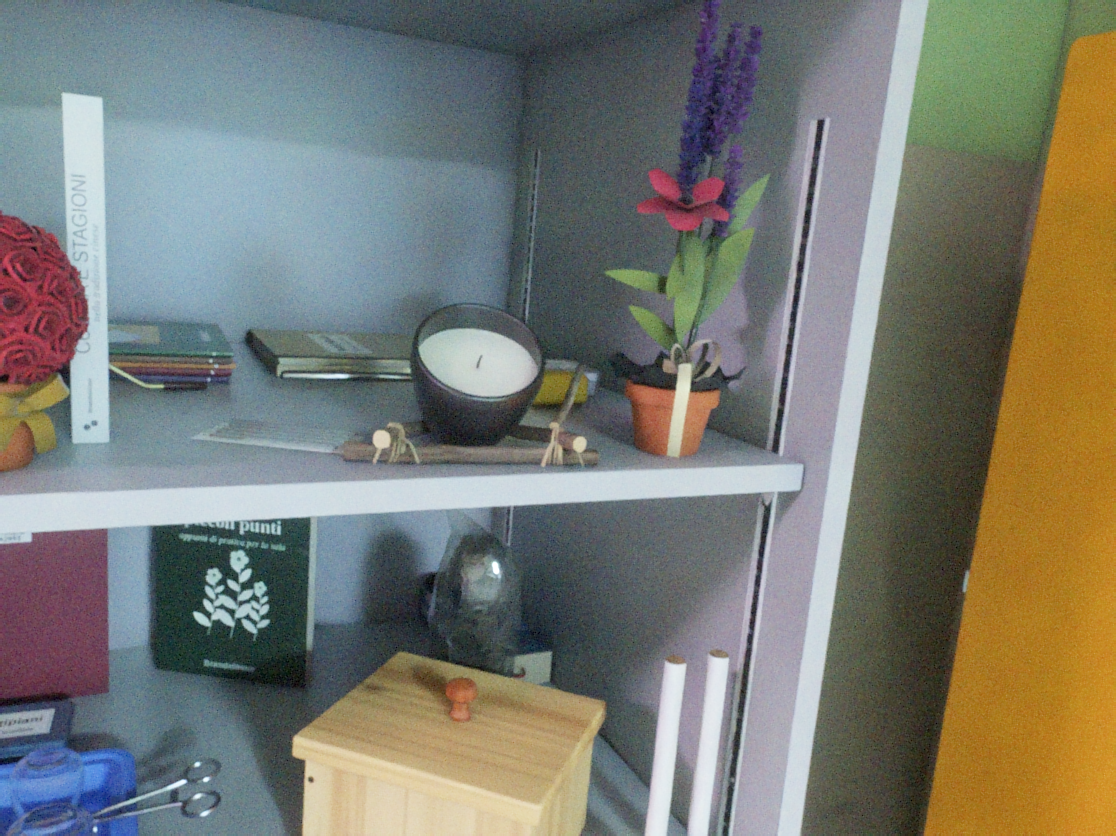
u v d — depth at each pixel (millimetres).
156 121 990
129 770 815
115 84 967
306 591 1008
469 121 1131
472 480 578
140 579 1085
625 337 932
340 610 1199
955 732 1230
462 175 1142
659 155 871
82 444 577
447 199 1141
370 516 1188
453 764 702
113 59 962
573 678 1047
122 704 972
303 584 1007
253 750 908
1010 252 1604
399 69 1083
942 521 1681
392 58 1078
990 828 1186
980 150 1527
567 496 610
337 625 1196
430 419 609
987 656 1183
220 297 1054
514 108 1152
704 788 744
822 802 1707
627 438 730
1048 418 1103
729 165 655
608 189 960
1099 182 1046
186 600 1026
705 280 678
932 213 1510
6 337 473
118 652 1081
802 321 695
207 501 512
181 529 1011
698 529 821
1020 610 1140
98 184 553
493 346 638
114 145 979
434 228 1142
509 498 592
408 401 804
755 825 755
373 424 702
